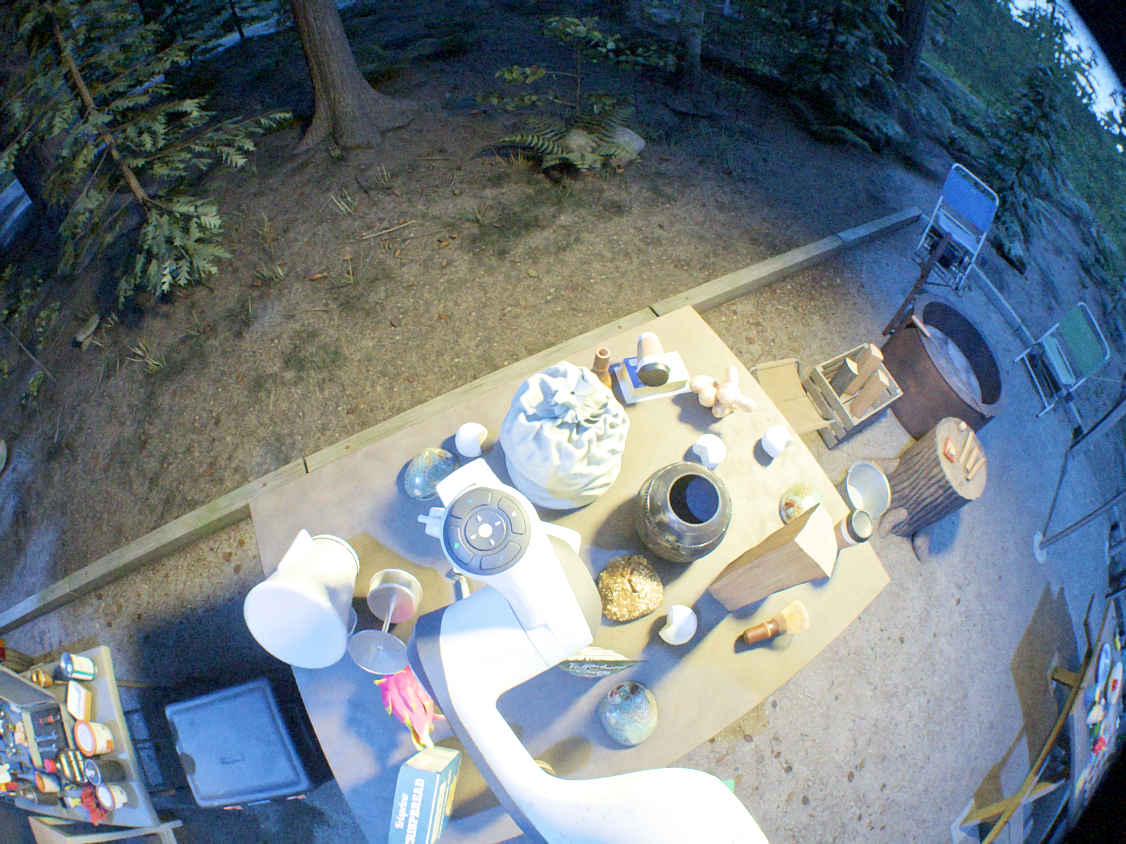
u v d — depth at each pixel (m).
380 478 0.876
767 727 1.246
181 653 1.538
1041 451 1.506
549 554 0.360
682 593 0.716
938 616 1.280
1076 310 1.177
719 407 0.848
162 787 1.169
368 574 0.781
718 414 0.851
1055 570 1.098
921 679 1.155
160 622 1.611
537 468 0.673
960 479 1.155
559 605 0.345
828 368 1.814
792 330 2.140
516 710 0.645
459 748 0.615
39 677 0.716
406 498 0.851
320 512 0.849
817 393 1.764
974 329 1.561
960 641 1.175
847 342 2.080
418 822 0.428
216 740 0.881
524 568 0.334
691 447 0.853
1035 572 1.165
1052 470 1.414
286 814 1.183
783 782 1.106
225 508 1.777
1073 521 1.176
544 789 0.245
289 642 0.568
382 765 0.601
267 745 0.886
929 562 1.421
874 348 1.635
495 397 0.947
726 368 0.850
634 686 0.631
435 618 0.372
